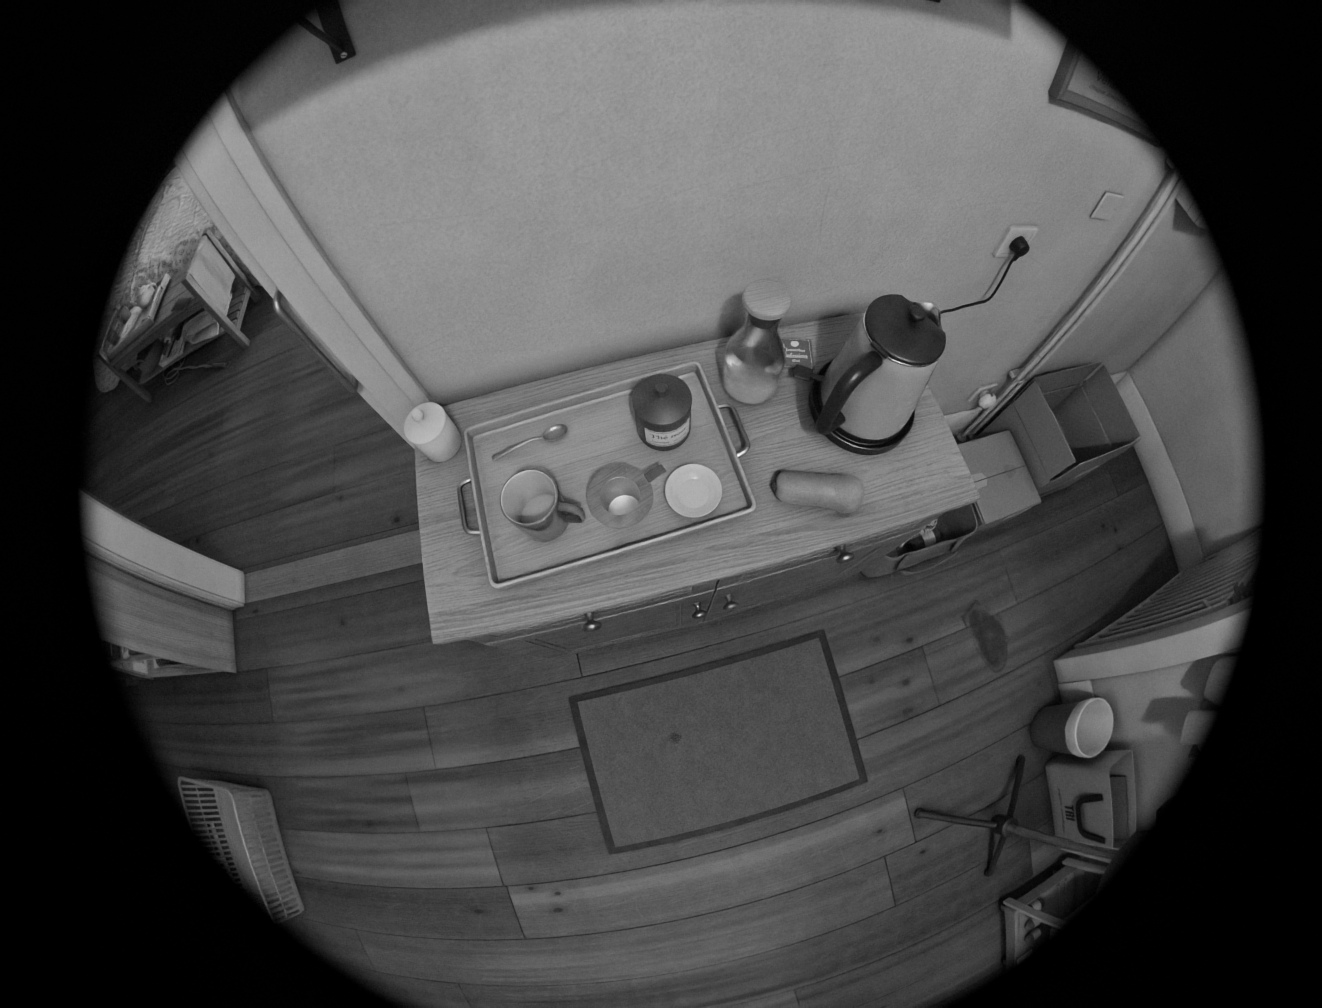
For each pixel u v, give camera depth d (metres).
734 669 1.479
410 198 0.497
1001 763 1.328
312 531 1.655
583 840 1.297
